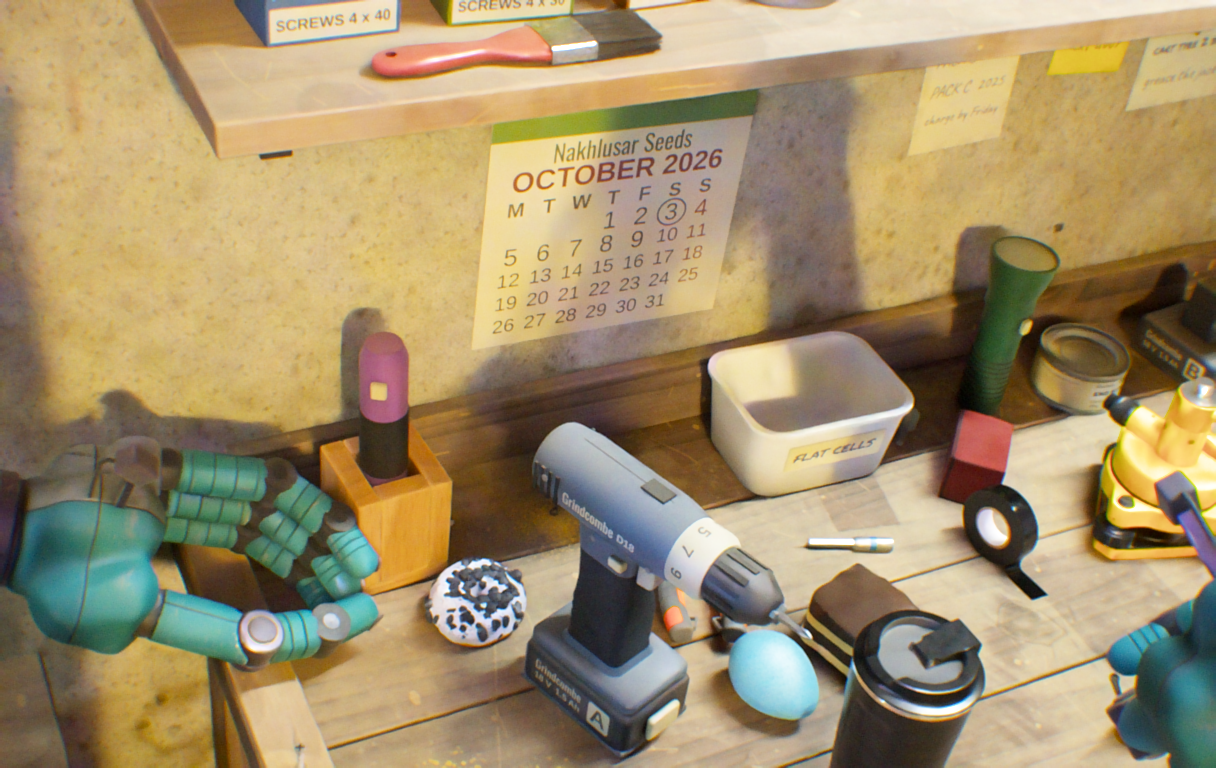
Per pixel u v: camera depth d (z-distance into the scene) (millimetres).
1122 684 1258
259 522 1165
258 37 889
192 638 1078
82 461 1092
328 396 1281
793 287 1454
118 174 1074
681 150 1285
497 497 1350
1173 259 1666
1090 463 1483
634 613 1100
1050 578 1349
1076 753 1195
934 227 1492
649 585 1073
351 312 1239
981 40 1017
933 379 1562
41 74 1007
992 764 1177
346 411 1300
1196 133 1585
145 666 1376
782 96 1304
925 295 1549
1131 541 1364
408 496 1194
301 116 826
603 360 1400
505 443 1377
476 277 1274
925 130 1402
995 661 1262
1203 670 809
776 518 1370
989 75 1396
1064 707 1231
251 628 1092
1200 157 1613
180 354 1189
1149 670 842
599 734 1141
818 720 1192
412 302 1260
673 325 1413
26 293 1098
